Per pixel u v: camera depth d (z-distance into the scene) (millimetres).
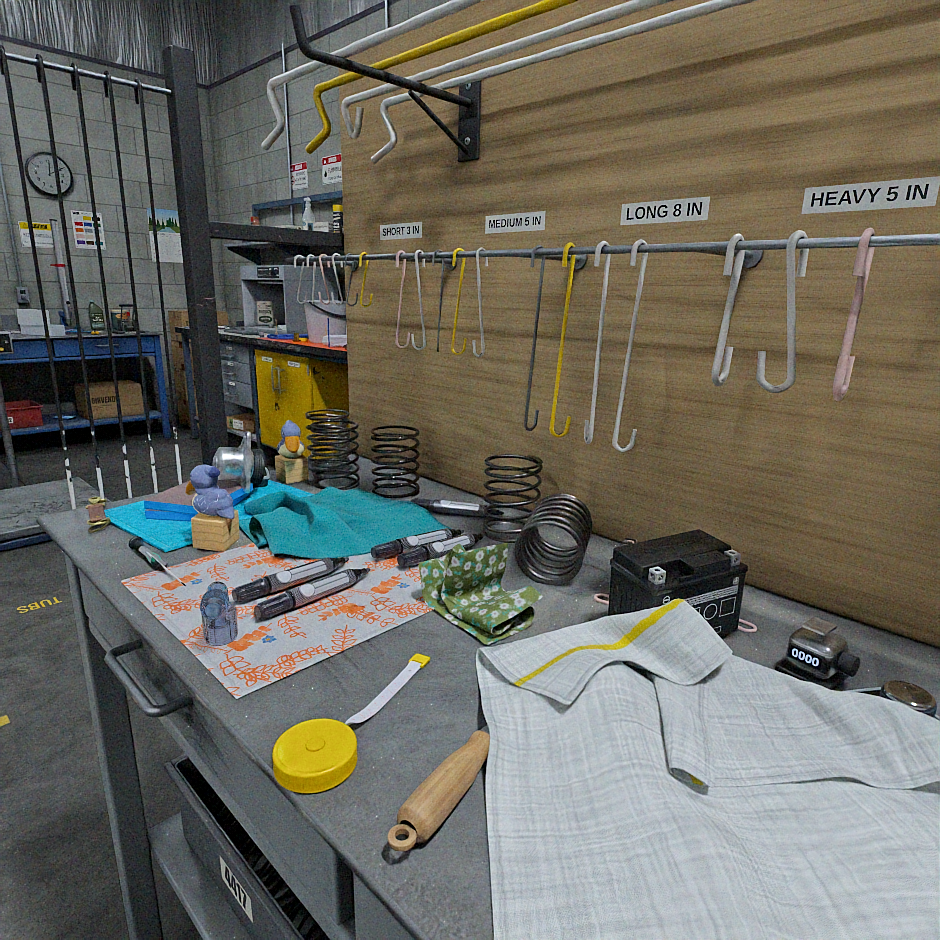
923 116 541
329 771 416
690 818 377
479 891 352
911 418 587
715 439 724
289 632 607
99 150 4897
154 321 5442
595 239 787
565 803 410
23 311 4432
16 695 1905
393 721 488
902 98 549
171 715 683
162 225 5327
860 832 385
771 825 394
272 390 3921
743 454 704
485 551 661
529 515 834
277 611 630
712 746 449
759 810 406
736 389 697
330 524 828
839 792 417
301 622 625
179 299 5551
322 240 1135
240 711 496
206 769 636
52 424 4607
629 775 414
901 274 572
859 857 367
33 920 1236
